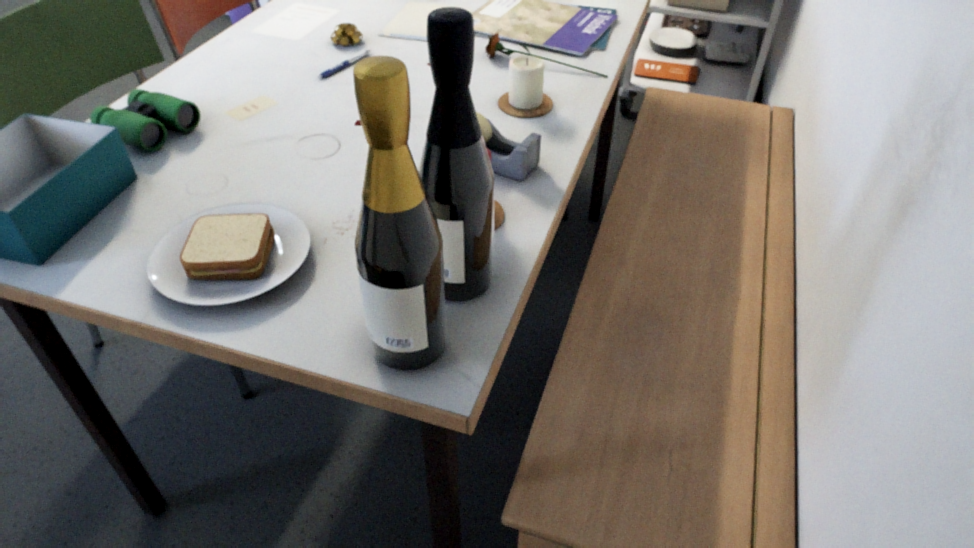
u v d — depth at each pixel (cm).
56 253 85.3
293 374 72.3
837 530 74.8
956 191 64.3
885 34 102.5
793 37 207.5
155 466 145.5
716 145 158.0
